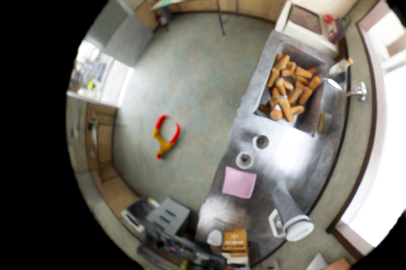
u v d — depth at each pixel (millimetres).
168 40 1413
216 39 1414
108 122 1056
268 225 481
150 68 1365
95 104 625
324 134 530
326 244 160
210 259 497
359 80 377
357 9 226
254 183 505
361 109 348
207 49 1397
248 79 1369
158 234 486
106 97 1300
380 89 251
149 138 1279
